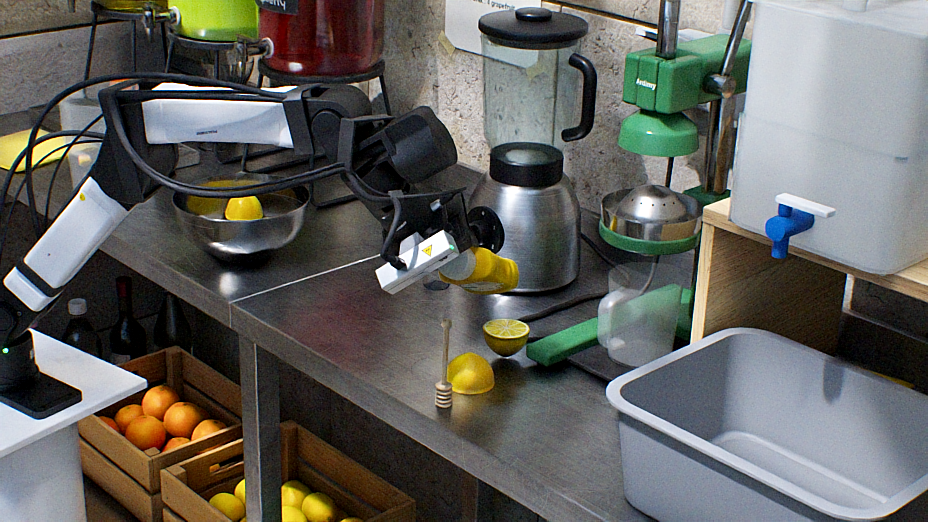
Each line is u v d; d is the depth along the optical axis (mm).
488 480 1504
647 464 1354
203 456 2405
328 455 2450
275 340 1769
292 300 1846
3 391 1668
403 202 1469
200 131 1486
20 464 1667
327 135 1437
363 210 2169
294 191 2030
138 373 2753
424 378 1649
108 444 2494
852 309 1738
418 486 2561
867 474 1430
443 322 1546
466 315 1817
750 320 1561
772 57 1311
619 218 1580
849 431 1438
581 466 1472
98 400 1675
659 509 1364
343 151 1428
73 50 2670
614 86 1947
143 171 1376
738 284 1519
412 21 2244
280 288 1882
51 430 1619
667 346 1723
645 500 1375
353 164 1451
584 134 1785
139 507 2460
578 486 1435
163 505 2440
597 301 1871
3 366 1659
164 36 2719
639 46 1894
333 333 1756
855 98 1254
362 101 1470
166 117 1483
